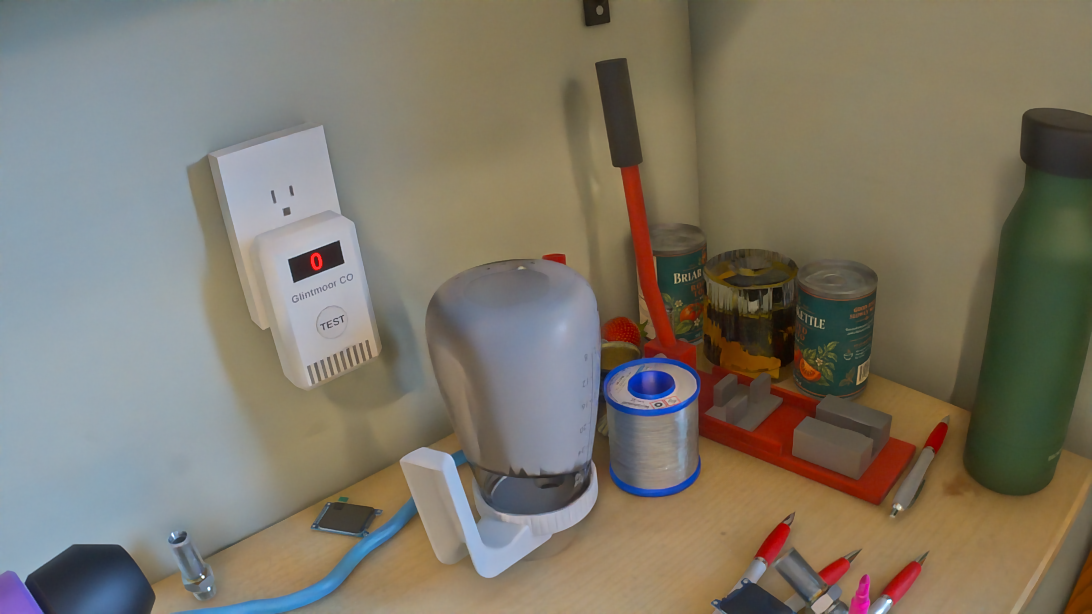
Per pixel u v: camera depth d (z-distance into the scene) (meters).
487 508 0.501
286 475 0.564
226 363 0.509
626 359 0.620
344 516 0.557
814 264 0.633
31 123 0.381
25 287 0.404
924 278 0.604
